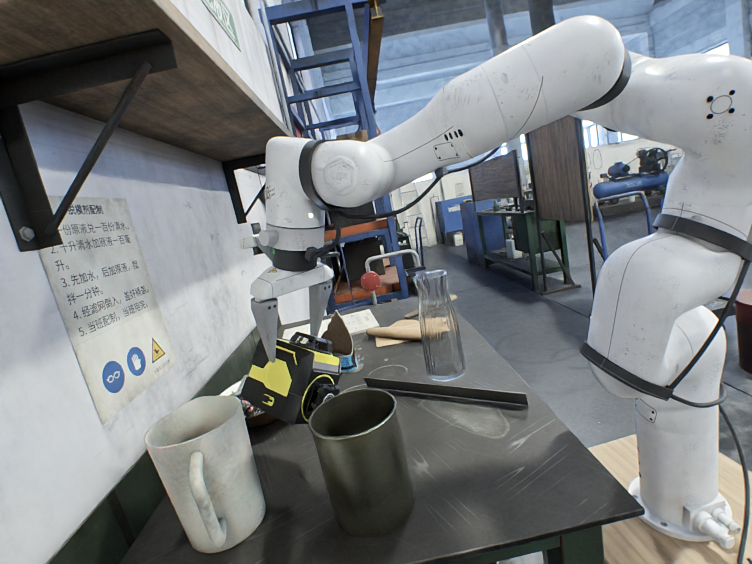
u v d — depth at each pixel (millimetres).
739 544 473
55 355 439
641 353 420
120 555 450
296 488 521
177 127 728
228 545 437
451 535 400
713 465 486
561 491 426
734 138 336
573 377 2185
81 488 434
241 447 449
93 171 571
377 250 3222
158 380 627
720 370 466
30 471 377
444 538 398
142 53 414
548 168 3257
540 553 1199
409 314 1173
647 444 518
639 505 386
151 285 662
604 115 461
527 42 366
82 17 341
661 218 431
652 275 389
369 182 411
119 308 567
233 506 436
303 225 466
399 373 812
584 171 2734
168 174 808
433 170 499
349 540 420
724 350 464
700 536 487
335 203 435
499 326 3198
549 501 416
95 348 502
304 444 622
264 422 667
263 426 706
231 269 1062
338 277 3454
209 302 881
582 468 452
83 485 437
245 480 450
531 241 3847
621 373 440
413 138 489
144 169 716
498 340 2920
